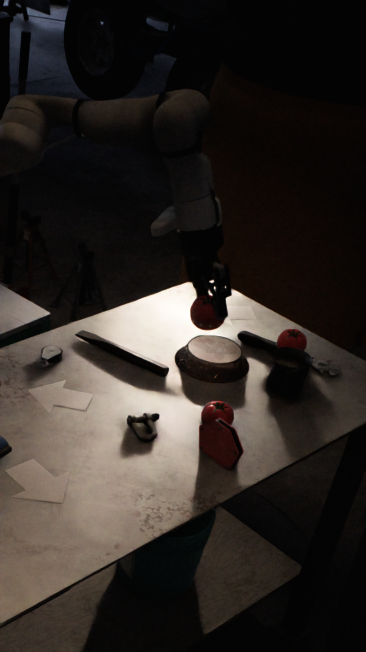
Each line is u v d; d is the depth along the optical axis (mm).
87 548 1499
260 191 3329
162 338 2044
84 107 1436
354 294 3551
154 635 2188
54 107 1484
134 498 1606
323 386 1935
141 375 1919
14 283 3996
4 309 2096
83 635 2172
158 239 4454
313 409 1864
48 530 1526
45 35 7305
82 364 1936
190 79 5035
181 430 1775
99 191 4873
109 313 2116
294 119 3123
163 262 4260
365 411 1872
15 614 1376
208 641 2474
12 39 7141
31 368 1910
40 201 4714
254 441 1764
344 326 3653
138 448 1720
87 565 1468
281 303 3564
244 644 2474
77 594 2275
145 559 2188
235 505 2927
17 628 2175
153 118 1402
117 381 1895
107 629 2192
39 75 6443
